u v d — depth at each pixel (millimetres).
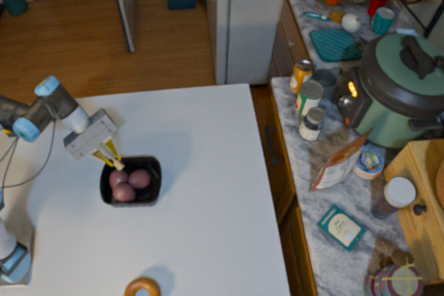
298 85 1218
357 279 937
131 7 2669
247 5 1799
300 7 1529
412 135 1051
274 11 1848
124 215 1075
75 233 1041
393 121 1007
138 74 2515
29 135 751
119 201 1043
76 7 2924
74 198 1099
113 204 1024
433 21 1220
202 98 1310
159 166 1088
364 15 1519
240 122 1257
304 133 1141
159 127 1242
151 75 2511
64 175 1140
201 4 2937
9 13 2875
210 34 2475
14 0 2758
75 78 2495
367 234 1004
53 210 1076
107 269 989
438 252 834
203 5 2930
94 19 2835
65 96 826
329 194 1069
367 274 944
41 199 1094
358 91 1033
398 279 801
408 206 968
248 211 1089
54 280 966
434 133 1193
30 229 1027
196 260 1010
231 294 962
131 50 2607
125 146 1200
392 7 1460
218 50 2067
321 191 1074
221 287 971
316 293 979
